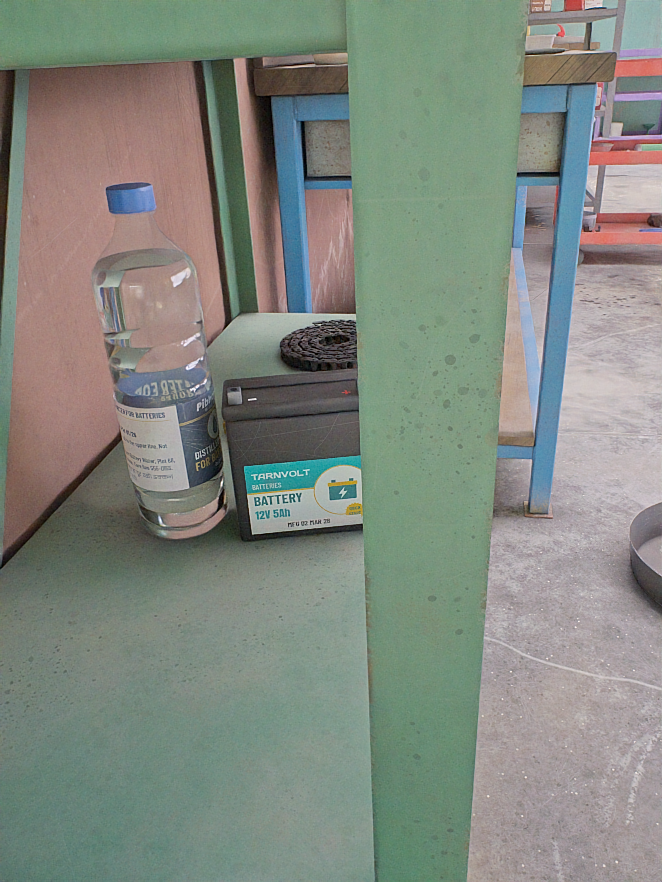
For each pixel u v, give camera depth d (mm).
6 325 584
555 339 1303
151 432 553
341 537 601
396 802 255
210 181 1034
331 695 453
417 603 210
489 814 913
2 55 162
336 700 449
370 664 226
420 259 163
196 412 560
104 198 745
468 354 171
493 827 897
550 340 1305
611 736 1007
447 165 152
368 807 385
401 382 178
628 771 958
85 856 368
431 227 159
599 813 907
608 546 1385
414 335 172
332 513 594
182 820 383
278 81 1165
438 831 259
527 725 1029
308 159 1285
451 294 165
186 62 932
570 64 1080
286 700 451
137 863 364
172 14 151
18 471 625
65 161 673
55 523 639
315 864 359
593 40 6091
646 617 1211
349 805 386
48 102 642
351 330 1003
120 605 538
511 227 156
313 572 562
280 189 1266
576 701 1063
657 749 985
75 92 683
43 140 637
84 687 468
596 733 1012
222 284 1103
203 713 445
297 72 1154
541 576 1316
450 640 215
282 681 465
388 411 182
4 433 589
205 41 153
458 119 148
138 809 390
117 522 635
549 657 1142
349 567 565
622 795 928
